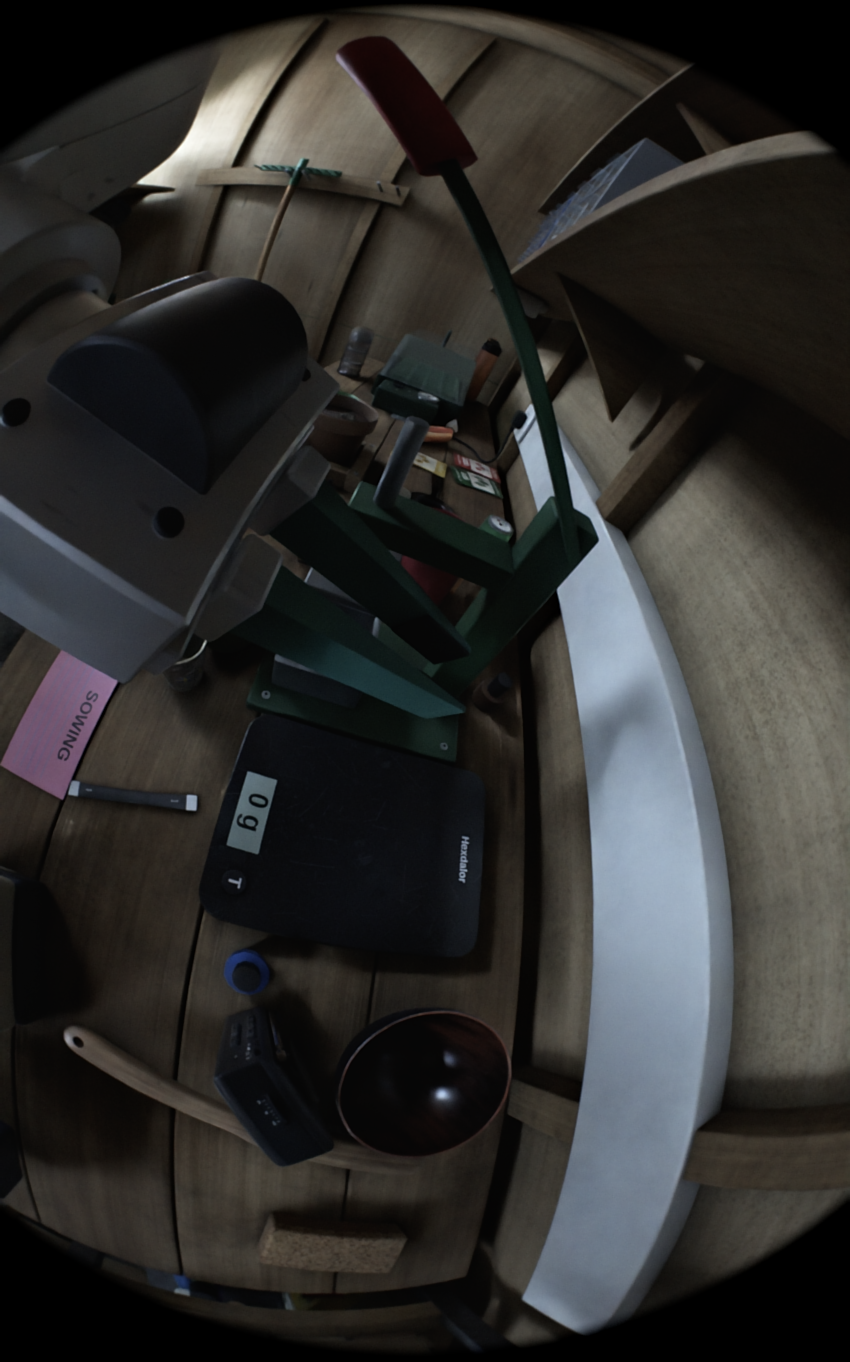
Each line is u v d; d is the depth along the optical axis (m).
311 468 0.110
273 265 0.821
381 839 0.294
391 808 0.312
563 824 0.378
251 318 0.054
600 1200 0.069
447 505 0.611
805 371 0.096
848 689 0.142
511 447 0.867
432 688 0.148
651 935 0.189
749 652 0.227
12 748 0.207
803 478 0.182
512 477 0.876
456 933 0.272
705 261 0.076
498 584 0.253
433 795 0.332
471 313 0.986
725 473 0.269
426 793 0.331
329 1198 0.107
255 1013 0.186
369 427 0.512
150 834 0.238
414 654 0.417
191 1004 0.183
